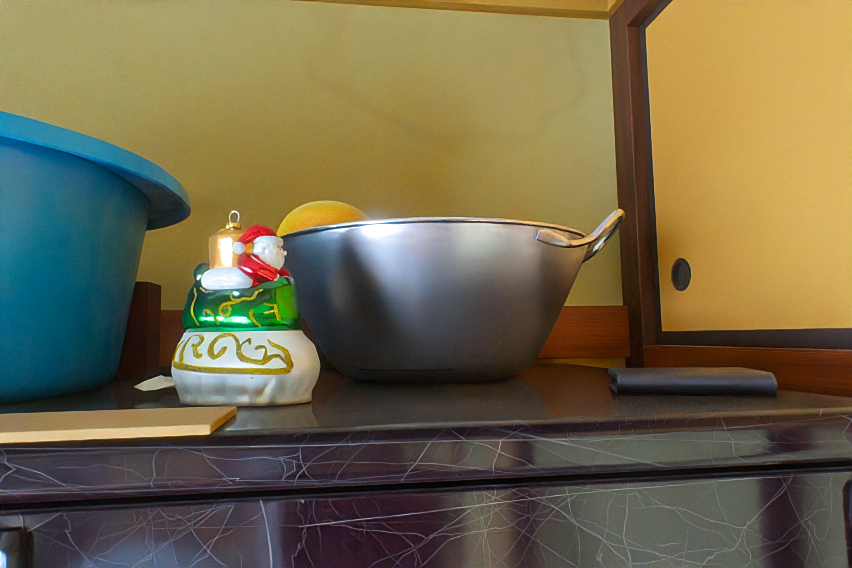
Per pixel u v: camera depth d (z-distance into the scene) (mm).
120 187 488
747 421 307
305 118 892
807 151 582
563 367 745
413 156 910
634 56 911
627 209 913
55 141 379
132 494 264
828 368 530
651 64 882
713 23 732
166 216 642
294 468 272
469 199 915
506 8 937
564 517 295
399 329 482
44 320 416
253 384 369
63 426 265
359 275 473
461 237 453
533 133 940
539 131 942
